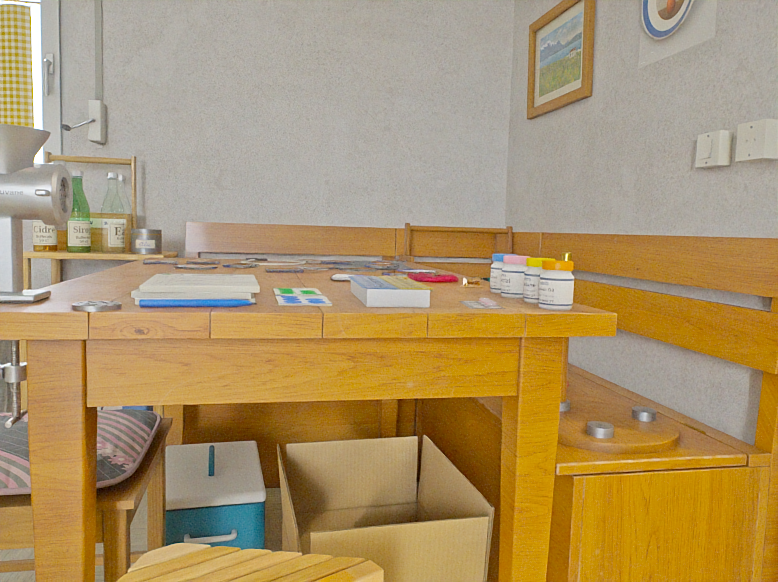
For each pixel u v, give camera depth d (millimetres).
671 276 1452
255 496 1406
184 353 795
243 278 942
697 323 1368
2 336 697
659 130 1591
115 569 901
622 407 1384
